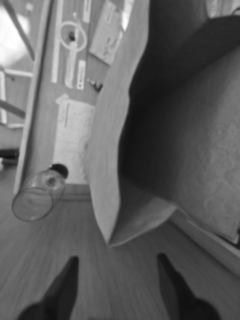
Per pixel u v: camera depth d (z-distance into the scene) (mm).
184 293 66
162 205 123
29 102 346
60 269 186
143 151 350
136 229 99
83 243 244
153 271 209
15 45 996
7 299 143
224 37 149
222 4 337
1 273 168
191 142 204
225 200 145
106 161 109
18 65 1011
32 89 346
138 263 220
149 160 308
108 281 181
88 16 396
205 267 236
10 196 379
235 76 160
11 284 158
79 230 279
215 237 258
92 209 384
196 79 218
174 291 70
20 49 1008
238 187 137
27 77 1037
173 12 132
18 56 1007
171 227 358
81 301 152
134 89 280
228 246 236
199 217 167
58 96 386
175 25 141
